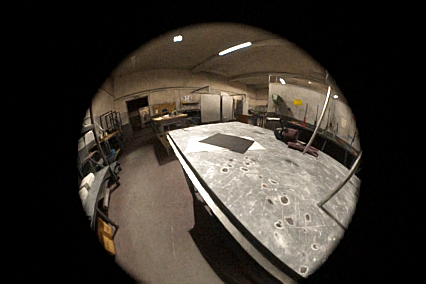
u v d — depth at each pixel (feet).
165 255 1.705
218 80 19.708
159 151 7.516
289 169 0.990
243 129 2.658
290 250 0.312
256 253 0.408
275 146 1.605
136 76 7.916
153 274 1.031
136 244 1.671
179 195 3.750
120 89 7.102
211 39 4.708
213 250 2.049
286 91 6.332
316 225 0.380
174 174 4.920
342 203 0.404
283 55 5.332
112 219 1.999
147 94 11.622
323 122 4.805
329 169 0.962
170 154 6.957
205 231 2.559
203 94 12.597
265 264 0.331
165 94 14.051
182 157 1.413
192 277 1.284
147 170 5.150
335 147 4.476
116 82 5.555
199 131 2.395
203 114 14.458
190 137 1.957
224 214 0.672
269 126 9.678
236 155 1.260
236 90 25.216
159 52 5.070
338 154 4.328
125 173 4.750
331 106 3.383
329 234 0.260
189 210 3.188
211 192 0.784
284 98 6.894
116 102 7.864
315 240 0.291
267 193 0.712
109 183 3.700
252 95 31.267
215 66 13.516
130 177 4.463
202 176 0.899
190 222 2.791
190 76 15.002
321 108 4.385
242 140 1.761
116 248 1.113
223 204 0.652
